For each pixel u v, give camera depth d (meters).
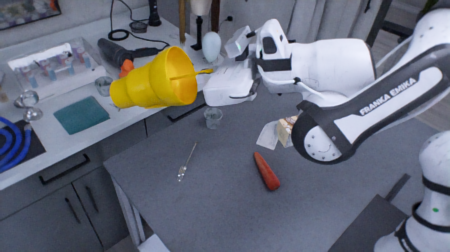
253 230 0.863
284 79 0.529
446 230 0.601
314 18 1.902
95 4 1.427
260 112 1.225
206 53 1.256
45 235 1.144
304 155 0.495
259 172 1.011
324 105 0.482
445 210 0.602
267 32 0.506
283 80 0.531
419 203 0.709
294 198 0.944
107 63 1.315
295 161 1.050
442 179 0.577
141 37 1.486
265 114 1.218
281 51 0.518
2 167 0.879
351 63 0.483
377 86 0.427
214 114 1.163
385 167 1.045
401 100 0.422
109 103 1.128
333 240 0.849
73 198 1.136
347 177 1.009
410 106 0.422
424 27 0.435
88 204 1.212
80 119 1.049
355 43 0.490
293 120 1.093
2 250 1.042
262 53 0.573
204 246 0.824
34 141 0.978
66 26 1.393
